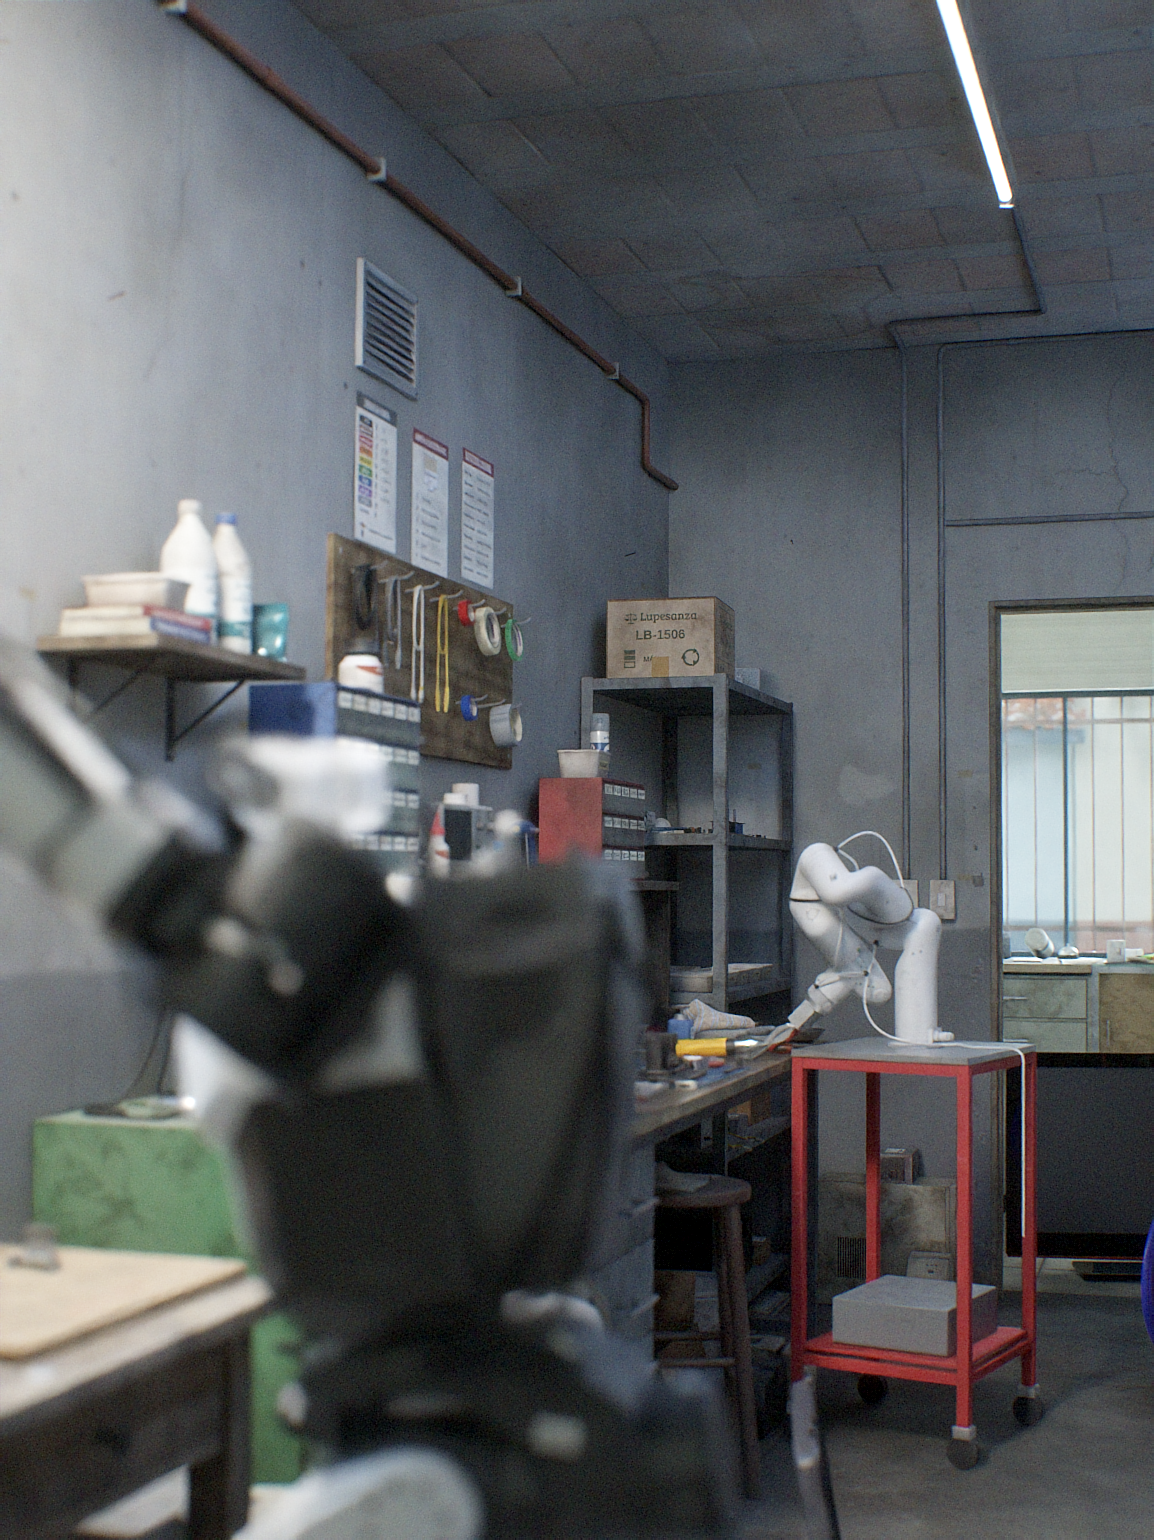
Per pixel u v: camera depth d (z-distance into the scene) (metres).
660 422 6.277
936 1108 6.014
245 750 1.421
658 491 6.244
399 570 4.193
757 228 5.051
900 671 6.113
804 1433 3.061
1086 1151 6.382
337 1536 1.344
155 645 2.851
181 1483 2.620
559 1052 1.325
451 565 4.526
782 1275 6.078
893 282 5.498
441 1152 1.317
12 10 2.856
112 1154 2.832
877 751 6.122
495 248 4.828
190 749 3.355
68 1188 2.850
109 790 1.202
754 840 5.636
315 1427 1.987
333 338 3.922
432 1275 1.330
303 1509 1.358
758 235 5.106
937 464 6.099
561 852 4.879
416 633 4.280
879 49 3.944
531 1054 1.328
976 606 6.053
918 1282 4.634
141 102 3.210
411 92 4.180
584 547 5.494
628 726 5.891
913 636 6.106
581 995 1.324
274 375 3.671
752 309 5.772
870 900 4.401
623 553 5.861
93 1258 2.252
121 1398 1.940
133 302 3.185
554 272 5.266
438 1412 1.400
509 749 4.841
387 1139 1.321
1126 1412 4.679
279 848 1.216
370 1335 1.378
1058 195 4.780
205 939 1.204
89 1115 2.907
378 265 4.139
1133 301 5.649
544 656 5.153
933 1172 6.007
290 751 1.419
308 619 3.802
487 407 4.763
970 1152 4.259
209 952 1.197
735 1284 4.069
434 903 1.303
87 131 3.053
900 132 4.387
